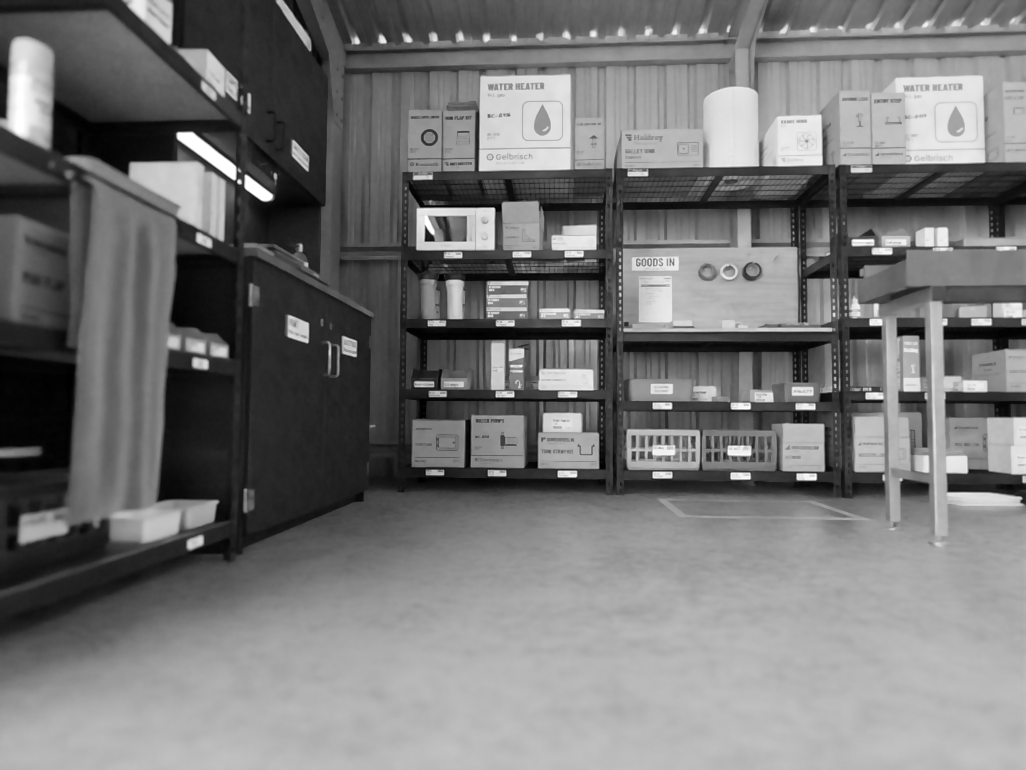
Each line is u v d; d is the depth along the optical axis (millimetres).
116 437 1315
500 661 1153
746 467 3608
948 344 4455
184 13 2115
